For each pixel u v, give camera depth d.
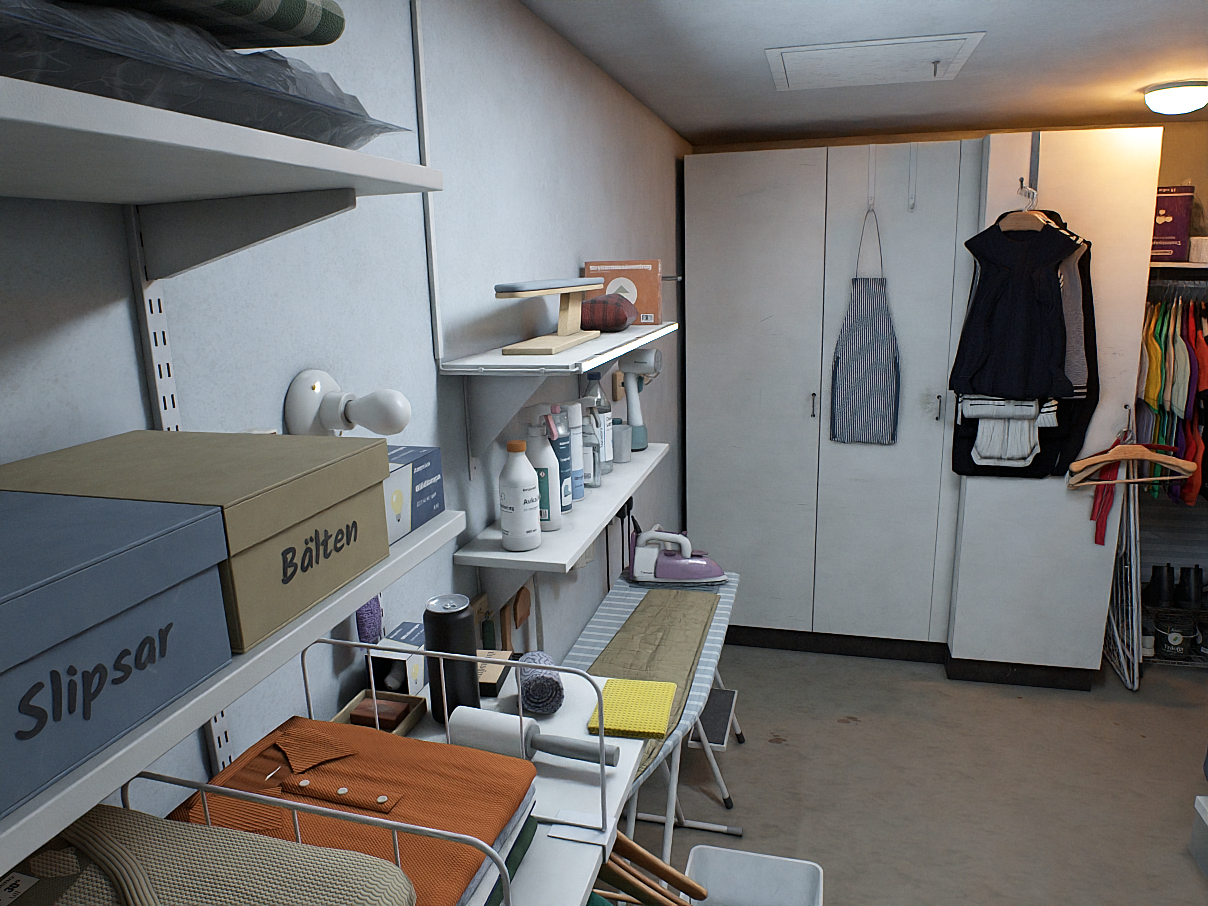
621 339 1.718
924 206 3.175
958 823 2.579
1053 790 2.715
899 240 3.229
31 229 0.647
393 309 1.221
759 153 3.300
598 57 2.139
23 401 0.647
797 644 3.789
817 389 3.454
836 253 3.307
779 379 3.488
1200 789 2.669
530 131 1.751
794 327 3.421
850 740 3.067
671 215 3.364
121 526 0.442
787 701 3.362
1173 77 2.435
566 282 1.541
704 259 3.459
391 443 1.229
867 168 3.201
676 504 3.710
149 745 0.420
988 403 2.989
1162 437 3.065
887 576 3.553
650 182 2.949
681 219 3.597
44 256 0.660
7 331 0.631
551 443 1.629
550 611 1.996
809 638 3.765
